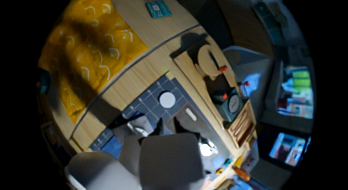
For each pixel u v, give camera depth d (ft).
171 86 1.296
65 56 0.721
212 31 2.410
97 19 0.858
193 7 4.573
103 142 1.022
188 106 1.383
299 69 4.667
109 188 0.186
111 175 0.242
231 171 1.972
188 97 1.377
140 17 1.105
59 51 0.568
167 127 1.290
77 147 0.840
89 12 0.628
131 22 1.074
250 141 2.006
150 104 1.224
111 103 1.075
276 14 5.584
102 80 1.019
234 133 1.676
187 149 0.402
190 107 1.393
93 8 0.626
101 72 1.007
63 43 0.567
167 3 1.207
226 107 1.295
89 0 0.413
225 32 1.945
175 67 1.311
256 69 6.704
